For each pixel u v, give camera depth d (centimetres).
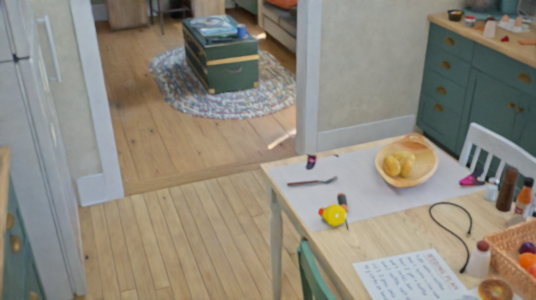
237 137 400.3
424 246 175.5
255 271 274.5
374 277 163.0
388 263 168.4
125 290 264.1
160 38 606.2
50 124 228.2
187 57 524.3
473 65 325.0
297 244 292.6
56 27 275.9
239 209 321.0
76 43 283.1
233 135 403.2
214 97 463.1
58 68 272.9
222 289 263.7
